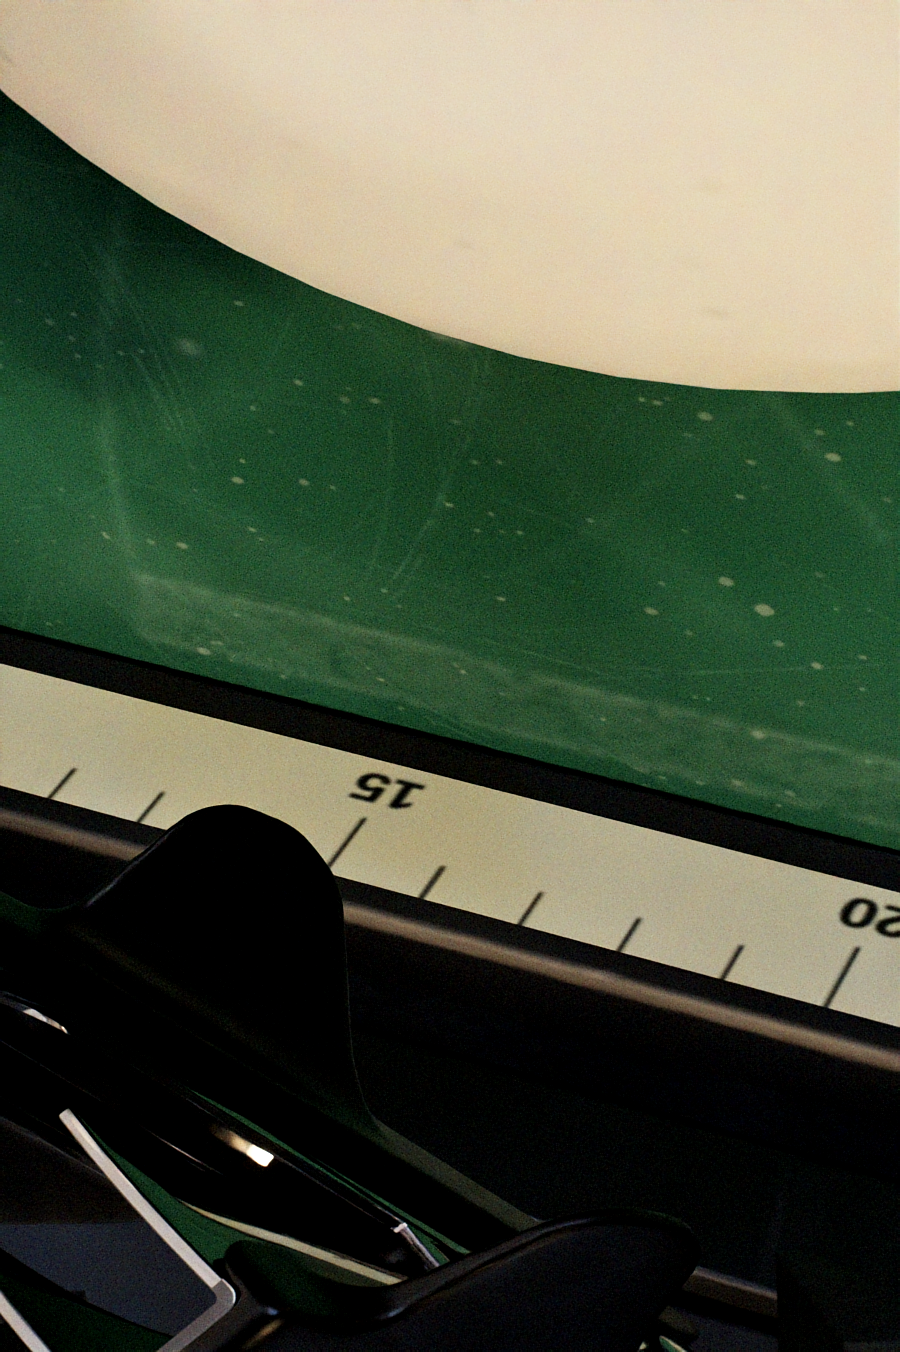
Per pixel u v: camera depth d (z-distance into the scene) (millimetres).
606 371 80
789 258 68
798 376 76
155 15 66
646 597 263
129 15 67
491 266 72
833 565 249
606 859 281
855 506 242
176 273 250
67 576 297
